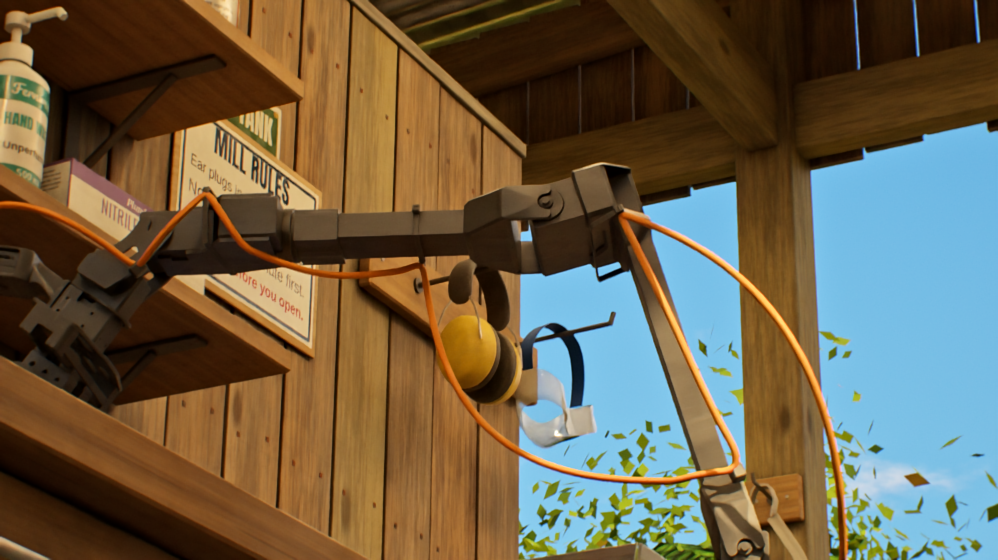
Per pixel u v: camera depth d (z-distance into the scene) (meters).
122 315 1.860
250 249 1.829
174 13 2.481
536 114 5.321
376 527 3.068
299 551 1.764
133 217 2.347
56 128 2.609
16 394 1.501
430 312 1.854
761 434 4.637
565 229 1.823
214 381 2.538
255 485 2.834
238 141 2.931
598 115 5.242
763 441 4.629
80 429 1.553
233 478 2.794
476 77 5.354
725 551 1.690
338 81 3.203
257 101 2.649
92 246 2.240
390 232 1.845
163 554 1.673
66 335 1.780
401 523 3.128
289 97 2.640
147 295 1.893
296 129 3.084
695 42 4.543
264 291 2.920
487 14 5.476
